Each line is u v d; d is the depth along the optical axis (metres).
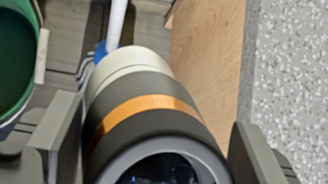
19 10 1.143
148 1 1.183
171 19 1.190
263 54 0.378
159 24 1.286
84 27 1.255
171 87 0.127
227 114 0.583
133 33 1.274
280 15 0.382
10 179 0.082
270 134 0.374
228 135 0.570
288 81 0.379
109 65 0.146
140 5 1.217
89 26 1.257
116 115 0.116
